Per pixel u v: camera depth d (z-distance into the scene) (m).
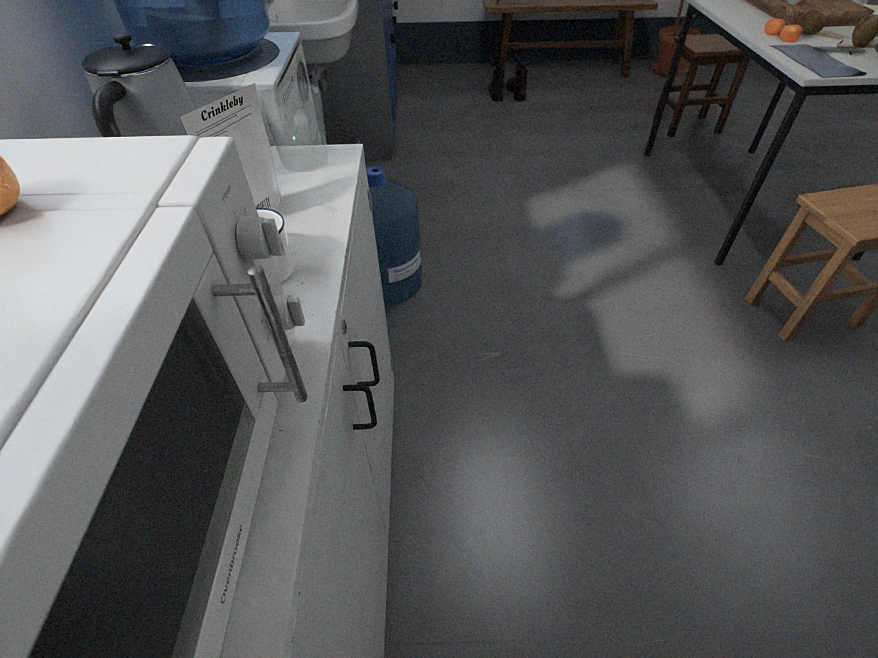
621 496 1.381
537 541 1.299
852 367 1.690
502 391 1.630
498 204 2.388
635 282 1.994
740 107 3.119
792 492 1.387
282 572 0.448
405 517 1.344
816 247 2.142
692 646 1.136
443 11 3.440
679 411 1.572
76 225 0.354
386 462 1.250
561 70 3.569
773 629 1.159
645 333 1.803
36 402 0.252
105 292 0.308
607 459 1.459
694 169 2.601
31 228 0.352
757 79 3.426
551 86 3.371
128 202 0.374
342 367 0.705
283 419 0.559
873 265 2.057
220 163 0.424
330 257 0.759
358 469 0.814
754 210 2.338
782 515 1.342
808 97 3.214
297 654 0.445
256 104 0.762
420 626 1.167
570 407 1.585
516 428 1.533
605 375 1.672
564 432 1.522
